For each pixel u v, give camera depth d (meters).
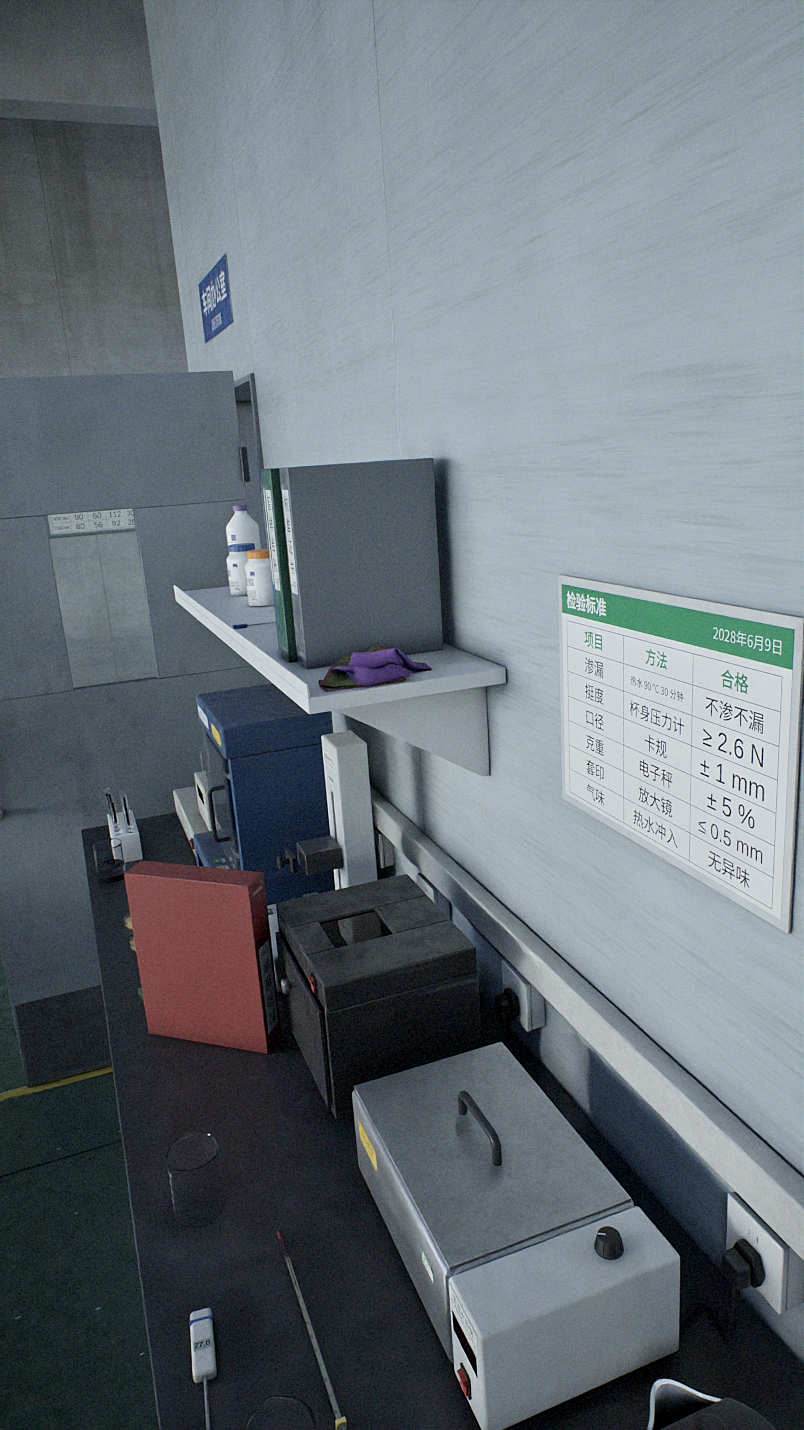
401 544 1.540
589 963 1.352
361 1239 1.232
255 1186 1.334
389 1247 1.217
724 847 1.011
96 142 7.042
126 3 5.348
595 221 1.065
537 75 1.129
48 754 2.740
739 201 0.857
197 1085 1.560
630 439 1.065
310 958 1.453
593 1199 1.084
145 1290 1.180
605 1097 1.370
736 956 1.031
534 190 1.173
